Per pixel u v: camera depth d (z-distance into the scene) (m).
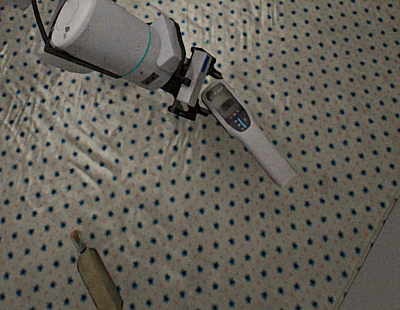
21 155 0.754
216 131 0.772
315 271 0.671
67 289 0.661
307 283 0.664
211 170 0.741
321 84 0.811
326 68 0.826
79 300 0.655
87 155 0.753
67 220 0.706
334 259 0.678
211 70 0.586
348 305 0.635
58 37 0.387
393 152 0.754
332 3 0.892
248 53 0.841
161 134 0.770
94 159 0.750
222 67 0.828
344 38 0.855
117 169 0.742
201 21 0.874
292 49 0.845
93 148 0.759
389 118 0.781
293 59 0.835
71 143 0.763
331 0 0.896
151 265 0.676
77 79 0.818
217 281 0.665
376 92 0.804
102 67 0.428
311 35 0.859
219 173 0.739
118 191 0.726
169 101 0.797
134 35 0.419
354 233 0.695
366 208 0.712
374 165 0.744
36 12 0.429
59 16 0.420
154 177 0.736
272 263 0.676
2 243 0.691
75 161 0.749
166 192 0.725
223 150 0.756
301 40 0.854
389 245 0.652
